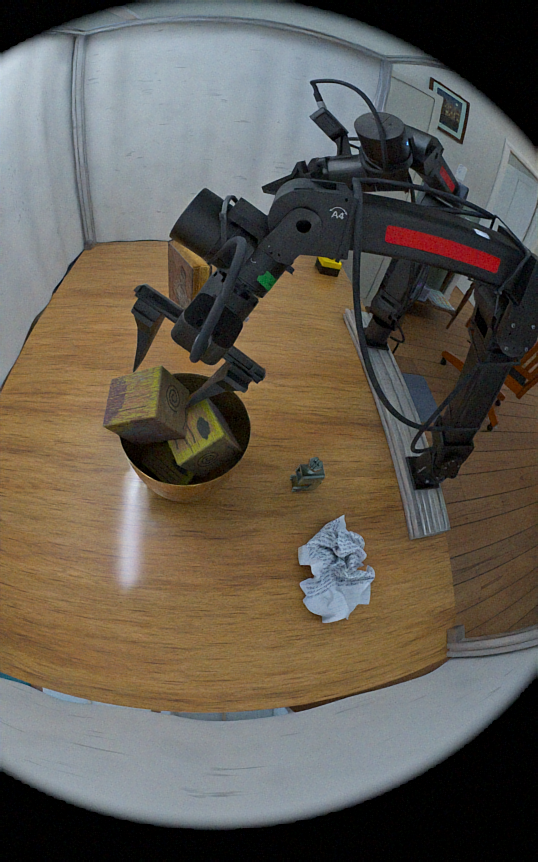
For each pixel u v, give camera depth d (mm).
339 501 502
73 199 772
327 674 331
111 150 701
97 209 869
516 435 1653
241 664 344
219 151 727
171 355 666
